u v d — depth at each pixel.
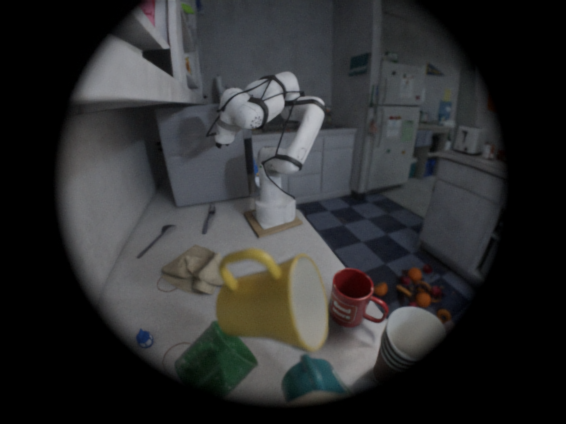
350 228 2.008
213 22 2.055
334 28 2.446
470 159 1.139
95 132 0.541
